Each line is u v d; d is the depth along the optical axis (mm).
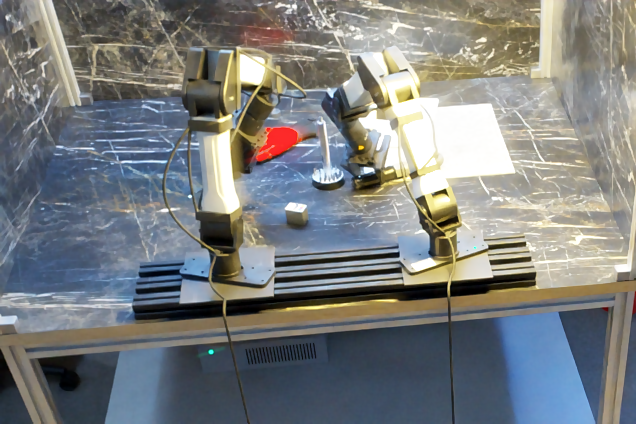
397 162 2643
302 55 2918
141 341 2174
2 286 2208
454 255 2169
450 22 2916
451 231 2176
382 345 3107
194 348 3100
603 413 2518
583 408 2881
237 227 2101
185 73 1978
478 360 3049
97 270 2274
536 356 3062
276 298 2144
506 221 2427
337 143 2732
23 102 2490
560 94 2915
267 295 2121
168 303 2114
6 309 2162
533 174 2599
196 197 2517
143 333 2142
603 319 3588
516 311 2259
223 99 1964
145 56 2860
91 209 2472
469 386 2957
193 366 3034
